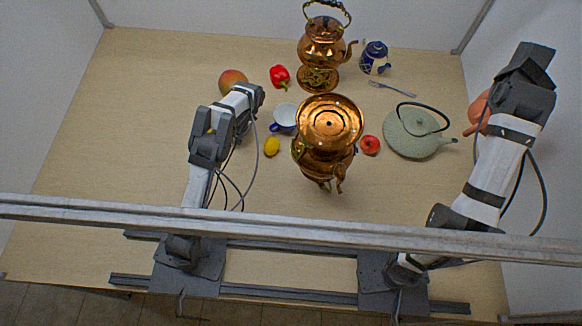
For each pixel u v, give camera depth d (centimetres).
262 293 94.8
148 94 128.3
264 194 111.3
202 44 140.4
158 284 94.7
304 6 107.4
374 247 30.1
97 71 132.7
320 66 115.9
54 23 114.4
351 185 113.5
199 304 174.7
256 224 30.0
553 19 89.2
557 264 29.9
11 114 100.3
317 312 174.3
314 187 112.8
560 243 29.4
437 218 62.4
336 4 102.2
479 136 120.8
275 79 126.2
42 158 114.0
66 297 174.7
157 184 112.0
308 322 172.1
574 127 79.6
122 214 30.1
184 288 94.4
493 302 98.0
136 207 30.0
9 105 99.3
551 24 89.8
